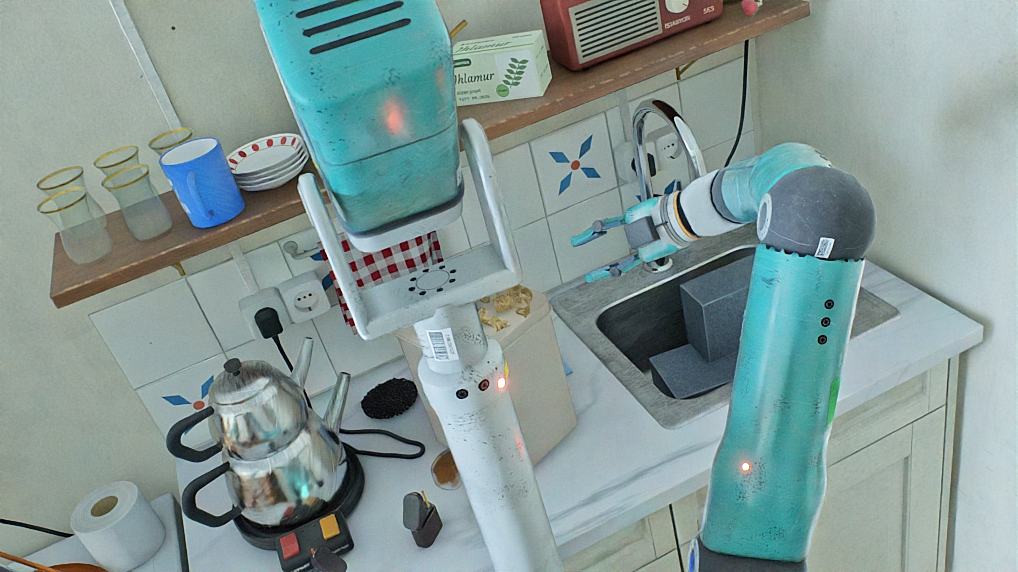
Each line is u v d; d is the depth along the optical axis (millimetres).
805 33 1492
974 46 1181
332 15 399
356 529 1292
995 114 1195
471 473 605
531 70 1286
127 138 1272
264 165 1248
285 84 394
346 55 393
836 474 1442
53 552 1458
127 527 1353
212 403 1219
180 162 1188
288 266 1457
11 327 1324
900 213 1455
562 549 1191
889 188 1455
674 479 1235
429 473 1355
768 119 1697
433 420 1371
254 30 1276
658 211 1056
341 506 1293
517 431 603
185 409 1494
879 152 1442
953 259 1384
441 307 530
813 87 1531
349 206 498
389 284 549
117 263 1151
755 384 742
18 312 1318
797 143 807
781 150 799
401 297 534
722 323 1526
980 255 1327
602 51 1340
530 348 1234
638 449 1298
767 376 733
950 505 1662
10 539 1476
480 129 495
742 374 756
